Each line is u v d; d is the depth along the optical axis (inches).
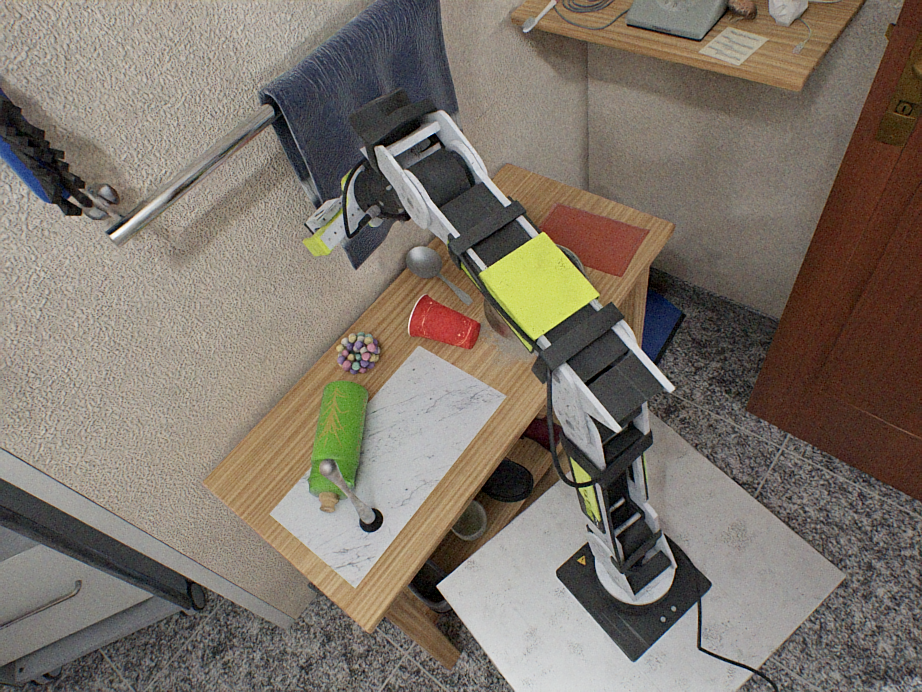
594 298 20.88
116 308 32.83
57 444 33.57
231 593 51.71
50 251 29.04
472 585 34.99
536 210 50.87
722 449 64.01
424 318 43.45
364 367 44.32
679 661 31.23
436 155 22.82
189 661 61.63
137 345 34.76
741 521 34.37
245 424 44.27
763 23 40.57
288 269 41.08
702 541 34.16
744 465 62.73
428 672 57.35
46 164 25.88
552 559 35.01
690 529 34.61
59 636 55.76
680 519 35.00
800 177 54.23
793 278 62.68
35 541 44.73
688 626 32.01
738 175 57.99
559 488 37.19
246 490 41.38
